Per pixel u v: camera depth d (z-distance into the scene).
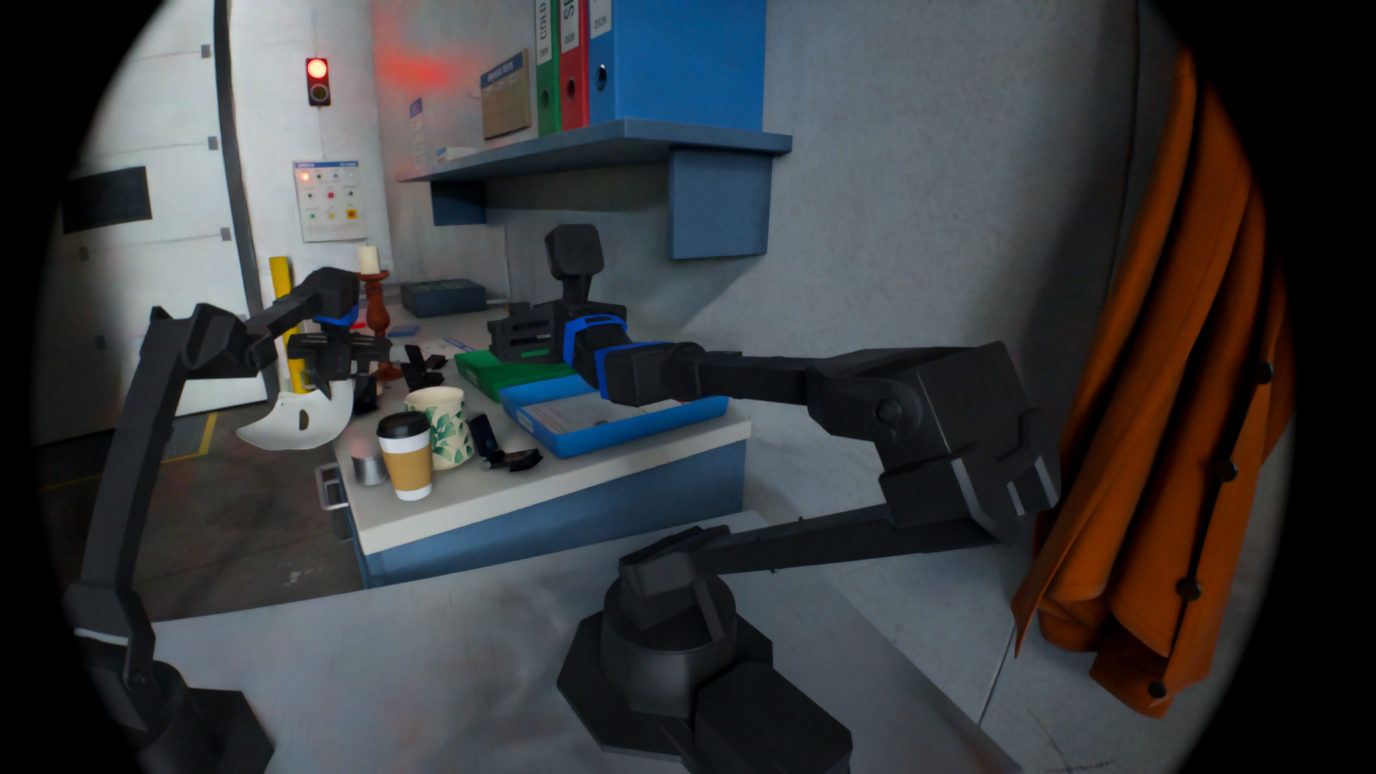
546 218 1.644
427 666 0.530
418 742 0.448
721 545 0.399
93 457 2.774
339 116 3.502
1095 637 0.559
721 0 0.769
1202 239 0.355
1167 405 0.403
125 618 0.338
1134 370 0.409
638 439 0.892
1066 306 0.578
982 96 0.603
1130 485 0.421
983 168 0.622
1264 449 0.422
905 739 0.453
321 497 0.929
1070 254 0.564
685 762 0.432
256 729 0.433
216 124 3.027
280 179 3.411
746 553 0.372
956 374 0.237
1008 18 0.555
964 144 0.634
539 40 0.863
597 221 1.398
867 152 0.746
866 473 0.857
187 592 1.803
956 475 0.211
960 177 0.648
